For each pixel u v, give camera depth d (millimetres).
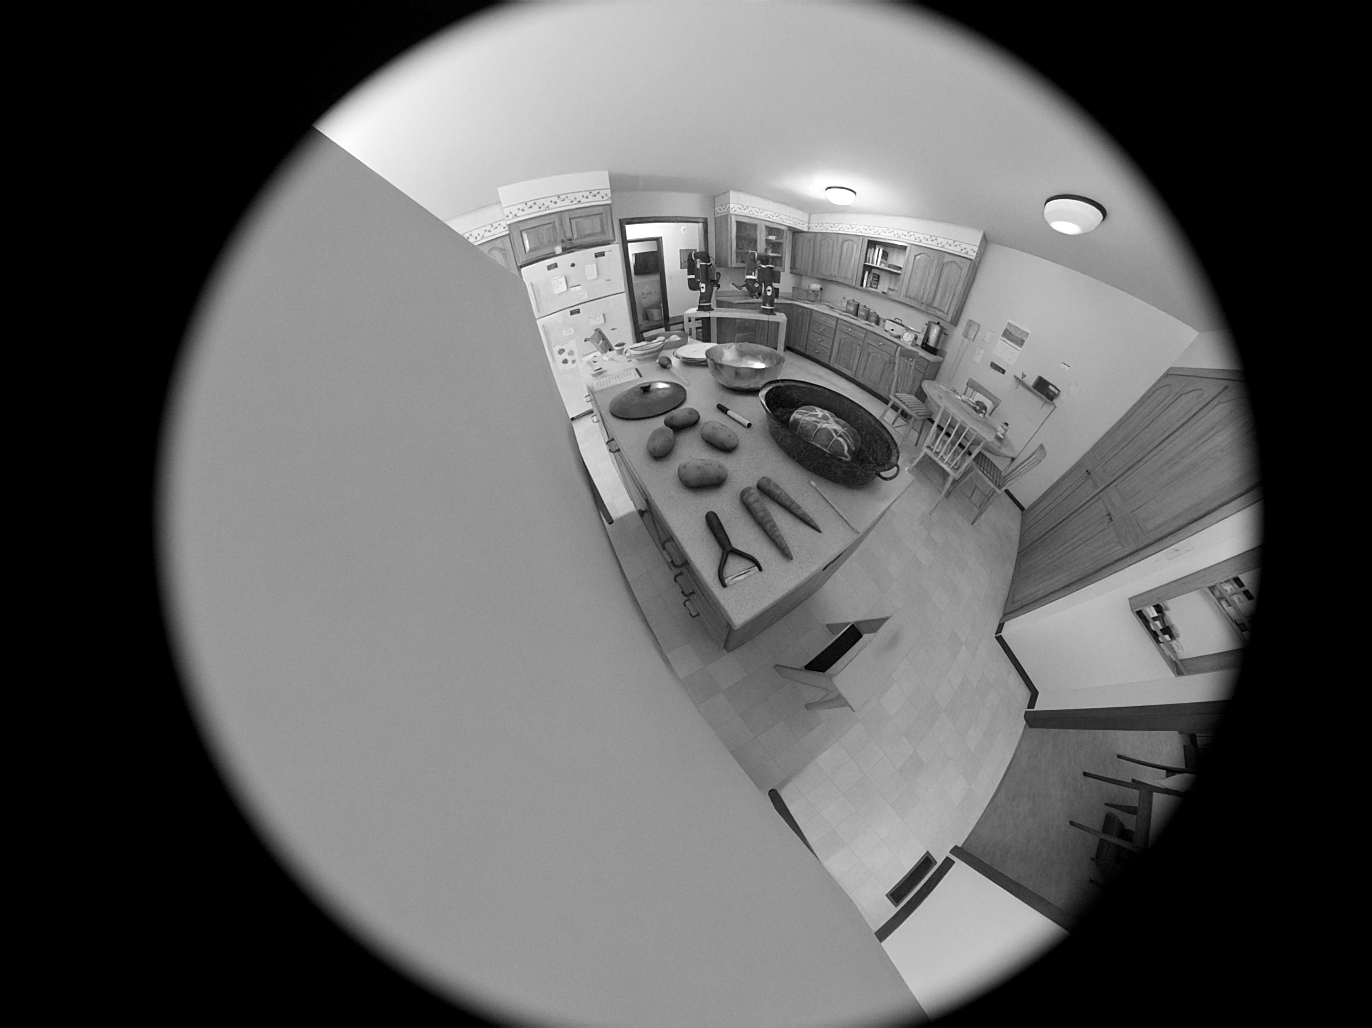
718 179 998
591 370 1035
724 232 1741
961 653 930
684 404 765
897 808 481
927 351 1781
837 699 642
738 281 2549
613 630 244
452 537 64
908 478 572
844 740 805
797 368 3040
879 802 533
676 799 91
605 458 1991
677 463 605
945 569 1295
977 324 1190
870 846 378
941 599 1175
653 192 1184
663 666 401
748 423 670
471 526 80
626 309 1738
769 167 739
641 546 1515
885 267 1656
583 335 1722
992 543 1359
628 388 817
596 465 1948
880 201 829
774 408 715
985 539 1392
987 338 1192
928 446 1400
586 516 453
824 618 1221
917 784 534
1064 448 869
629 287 2048
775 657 1122
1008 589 1087
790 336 3243
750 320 2752
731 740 877
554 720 67
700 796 118
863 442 631
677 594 1340
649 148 504
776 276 1853
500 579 89
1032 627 638
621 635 264
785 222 1705
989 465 1280
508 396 185
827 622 1206
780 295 2949
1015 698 607
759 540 480
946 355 1760
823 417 582
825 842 452
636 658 264
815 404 702
